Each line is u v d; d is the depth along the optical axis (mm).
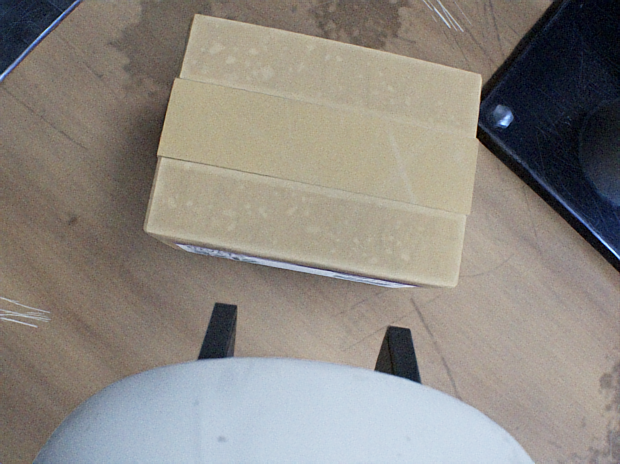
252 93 174
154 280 231
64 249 228
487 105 242
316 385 55
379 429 50
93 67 238
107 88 238
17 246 226
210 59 175
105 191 233
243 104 174
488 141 246
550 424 242
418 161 178
